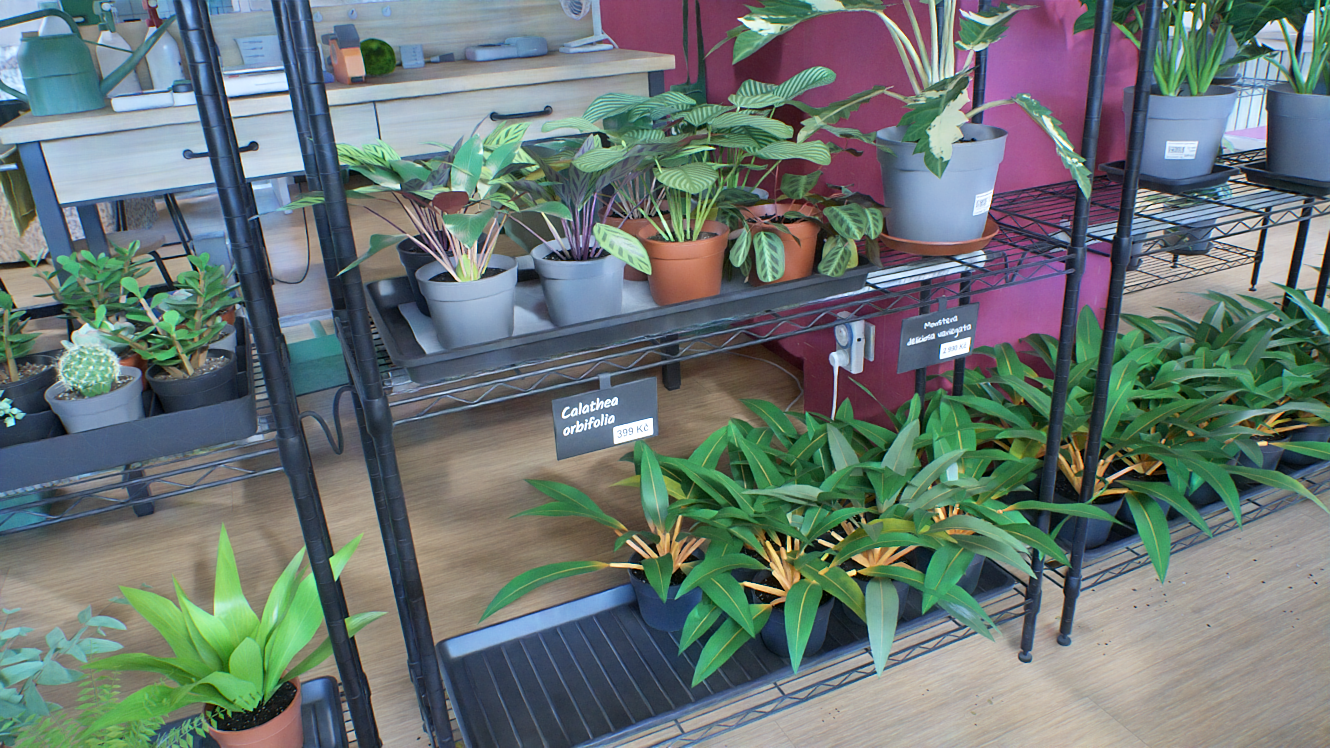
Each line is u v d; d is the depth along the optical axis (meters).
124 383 0.868
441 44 2.413
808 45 1.980
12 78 3.909
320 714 1.290
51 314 3.106
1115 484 1.552
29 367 0.915
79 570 1.891
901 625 1.355
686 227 1.122
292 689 1.217
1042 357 1.759
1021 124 1.681
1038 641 1.536
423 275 0.995
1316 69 1.422
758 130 1.076
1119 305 1.284
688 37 2.824
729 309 1.051
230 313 1.025
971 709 1.406
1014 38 1.608
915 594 1.462
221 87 1.013
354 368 0.988
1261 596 1.602
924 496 1.351
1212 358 1.711
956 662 1.503
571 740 1.220
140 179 1.847
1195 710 1.372
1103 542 1.543
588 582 1.764
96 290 0.952
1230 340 1.765
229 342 0.953
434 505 2.057
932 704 1.421
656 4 2.983
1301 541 1.741
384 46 2.088
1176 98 1.429
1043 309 1.870
